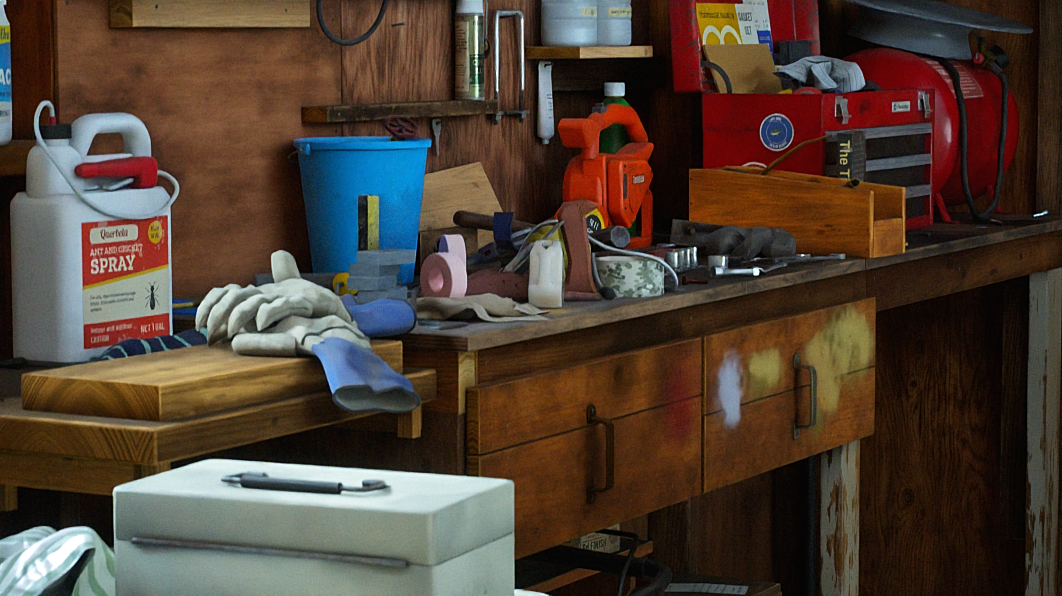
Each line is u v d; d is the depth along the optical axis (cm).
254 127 367.8
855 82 450.9
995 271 471.9
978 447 535.0
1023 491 515.7
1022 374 513.7
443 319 324.2
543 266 336.9
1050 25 510.7
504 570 243.9
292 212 376.9
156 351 310.0
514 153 431.8
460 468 311.6
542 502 325.0
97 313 312.5
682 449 358.8
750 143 439.9
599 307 339.4
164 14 342.7
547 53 430.6
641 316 350.5
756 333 378.2
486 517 239.7
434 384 309.0
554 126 463.4
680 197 493.0
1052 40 510.7
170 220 323.8
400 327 306.5
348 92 388.1
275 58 371.5
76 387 272.2
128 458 264.5
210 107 358.7
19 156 318.6
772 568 555.1
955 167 488.7
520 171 433.8
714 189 427.3
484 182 417.8
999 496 533.8
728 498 534.2
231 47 362.2
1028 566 504.9
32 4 331.7
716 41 457.2
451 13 412.5
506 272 346.4
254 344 289.5
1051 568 508.1
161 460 263.8
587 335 337.5
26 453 273.1
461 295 339.8
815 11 487.7
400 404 291.2
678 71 445.3
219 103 360.4
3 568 246.9
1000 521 518.6
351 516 232.6
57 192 310.2
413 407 291.0
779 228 420.9
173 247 352.9
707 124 443.5
